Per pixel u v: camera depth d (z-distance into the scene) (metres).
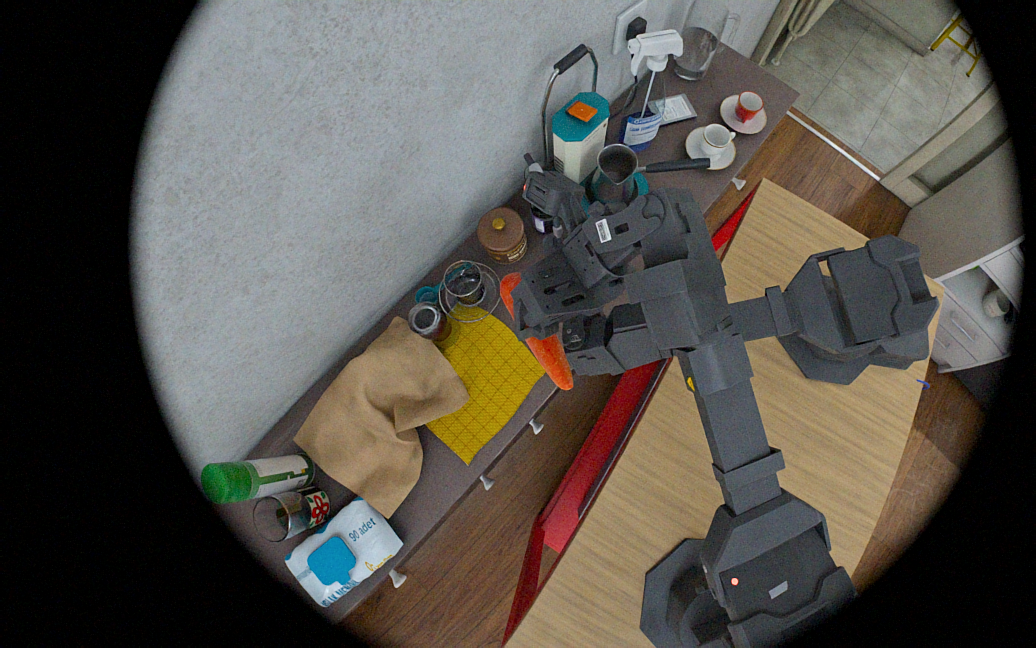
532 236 0.766
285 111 0.324
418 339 0.651
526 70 0.571
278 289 0.452
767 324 0.389
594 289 0.365
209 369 0.425
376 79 0.382
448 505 0.590
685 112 0.879
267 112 0.310
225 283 0.379
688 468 0.620
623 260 0.335
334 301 0.561
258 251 0.393
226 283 0.380
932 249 1.317
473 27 0.437
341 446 0.606
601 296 0.365
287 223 0.404
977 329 1.159
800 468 0.621
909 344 0.650
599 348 0.413
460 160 0.589
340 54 0.332
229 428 0.522
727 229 1.007
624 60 0.804
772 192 0.819
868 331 0.348
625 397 1.260
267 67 0.286
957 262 1.115
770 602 0.245
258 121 0.308
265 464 0.493
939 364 1.454
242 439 0.567
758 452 0.279
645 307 0.281
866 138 1.880
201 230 0.321
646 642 0.519
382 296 0.661
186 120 0.254
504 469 1.299
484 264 0.742
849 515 0.590
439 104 0.478
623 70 0.833
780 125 1.881
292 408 0.632
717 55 0.966
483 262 0.743
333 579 0.486
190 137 0.265
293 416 0.627
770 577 0.258
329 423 0.613
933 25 1.983
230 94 0.274
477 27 0.442
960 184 1.392
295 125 0.341
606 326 0.446
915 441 1.346
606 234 0.317
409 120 0.456
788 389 0.671
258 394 0.539
